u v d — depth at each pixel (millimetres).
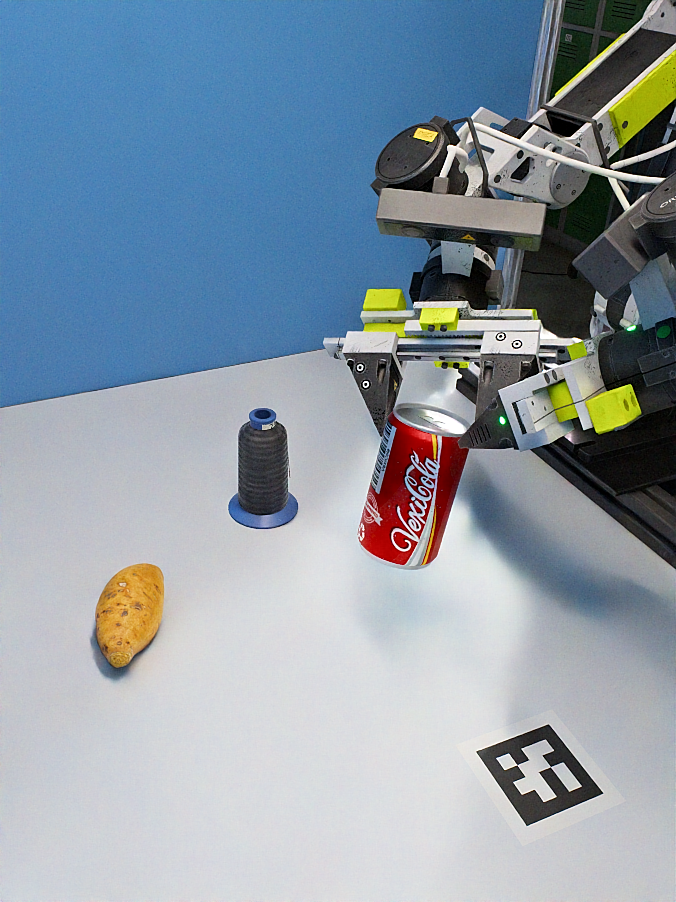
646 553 854
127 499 890
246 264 1083
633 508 867
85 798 598
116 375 1079
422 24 1028
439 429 645
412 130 683
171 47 914
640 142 3284
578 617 773
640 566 836
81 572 793
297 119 1017
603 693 699
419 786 619
